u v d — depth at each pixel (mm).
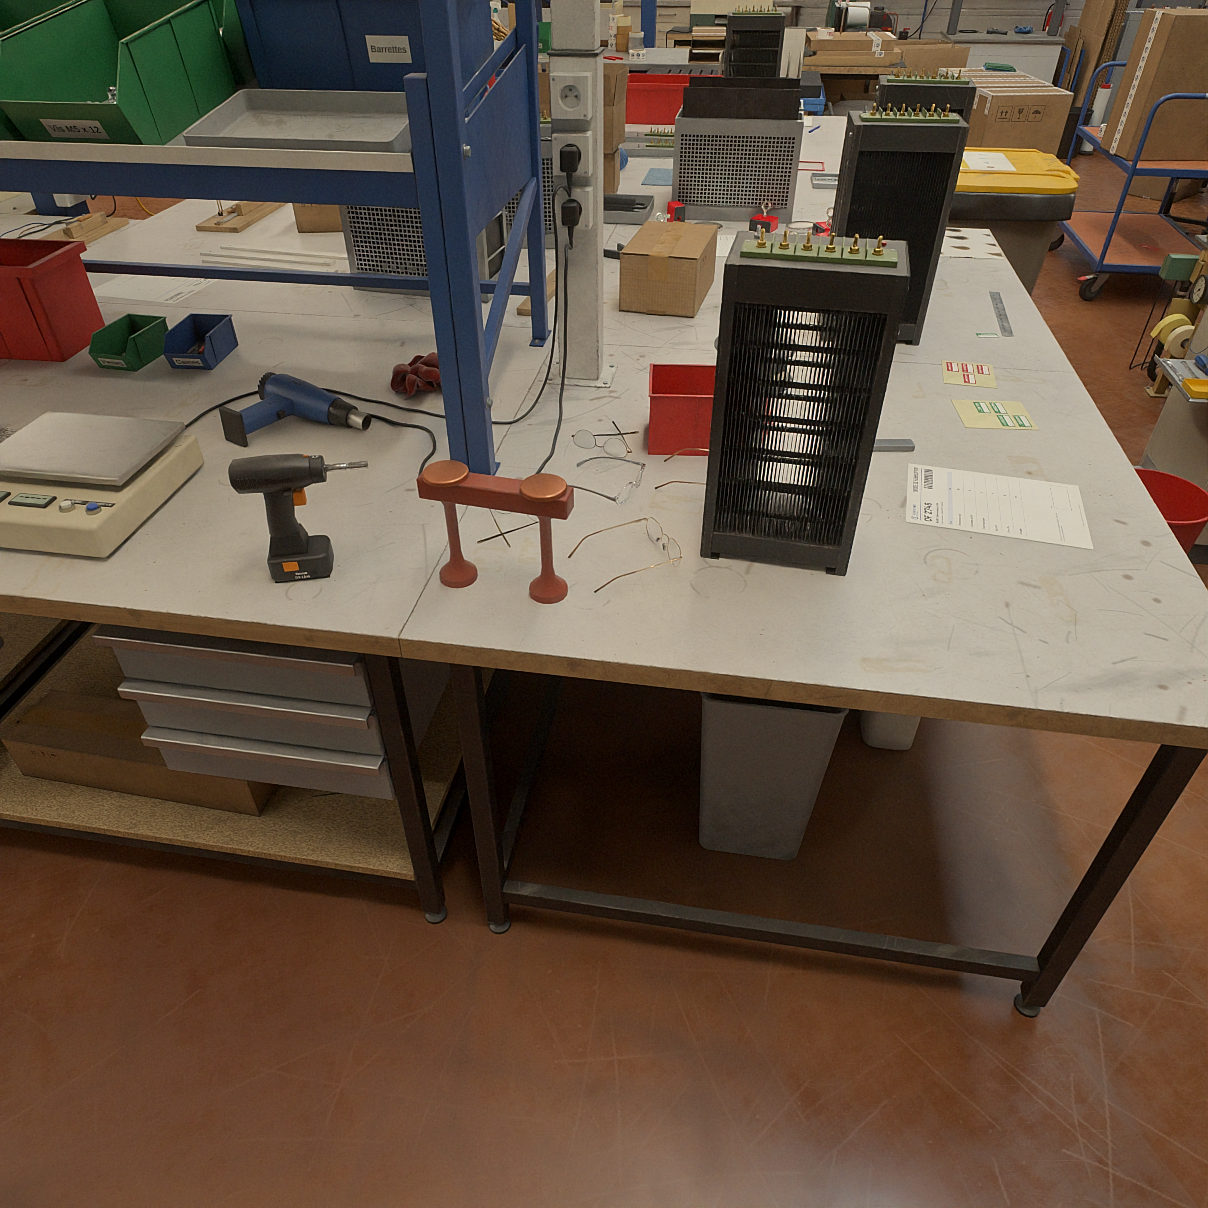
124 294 2421
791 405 1863
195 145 1353
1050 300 4712
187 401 1899
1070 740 2256
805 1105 1578
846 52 5563
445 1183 1486
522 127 1794
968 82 2212
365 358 2072
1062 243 5331
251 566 1425
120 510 1448
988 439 1740
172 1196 1474
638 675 1249
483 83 1585
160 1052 1659
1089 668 1222
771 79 2858
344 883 1942
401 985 1759
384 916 1878
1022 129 5866
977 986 1748
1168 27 4028
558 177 1704
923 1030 1681
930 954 1644
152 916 1883
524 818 1935
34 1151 1529
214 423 1818
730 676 1221
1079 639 1270
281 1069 1634
